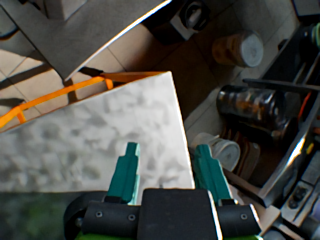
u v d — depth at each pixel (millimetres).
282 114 1308
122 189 118
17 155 298
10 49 870
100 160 378
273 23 1812
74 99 1120
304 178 961
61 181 349
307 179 942
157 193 78
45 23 264
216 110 1670
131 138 398
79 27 292
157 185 460
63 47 289
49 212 349
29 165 313
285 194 993
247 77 1771
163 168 455
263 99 1217
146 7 334
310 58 2145
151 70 1304
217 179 127
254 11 1632
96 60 1123
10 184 300
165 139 437
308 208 821
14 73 915
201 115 1602
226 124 1775
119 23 321
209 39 1460
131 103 379
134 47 1210
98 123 359
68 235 333
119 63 1193
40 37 267
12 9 232
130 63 1226
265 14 1719
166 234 60
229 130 1651
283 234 847
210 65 1524
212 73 1552
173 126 438
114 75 759
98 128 361
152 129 415
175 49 1346
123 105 373
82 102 335
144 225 63
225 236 79
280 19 1865
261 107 1216
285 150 1363
